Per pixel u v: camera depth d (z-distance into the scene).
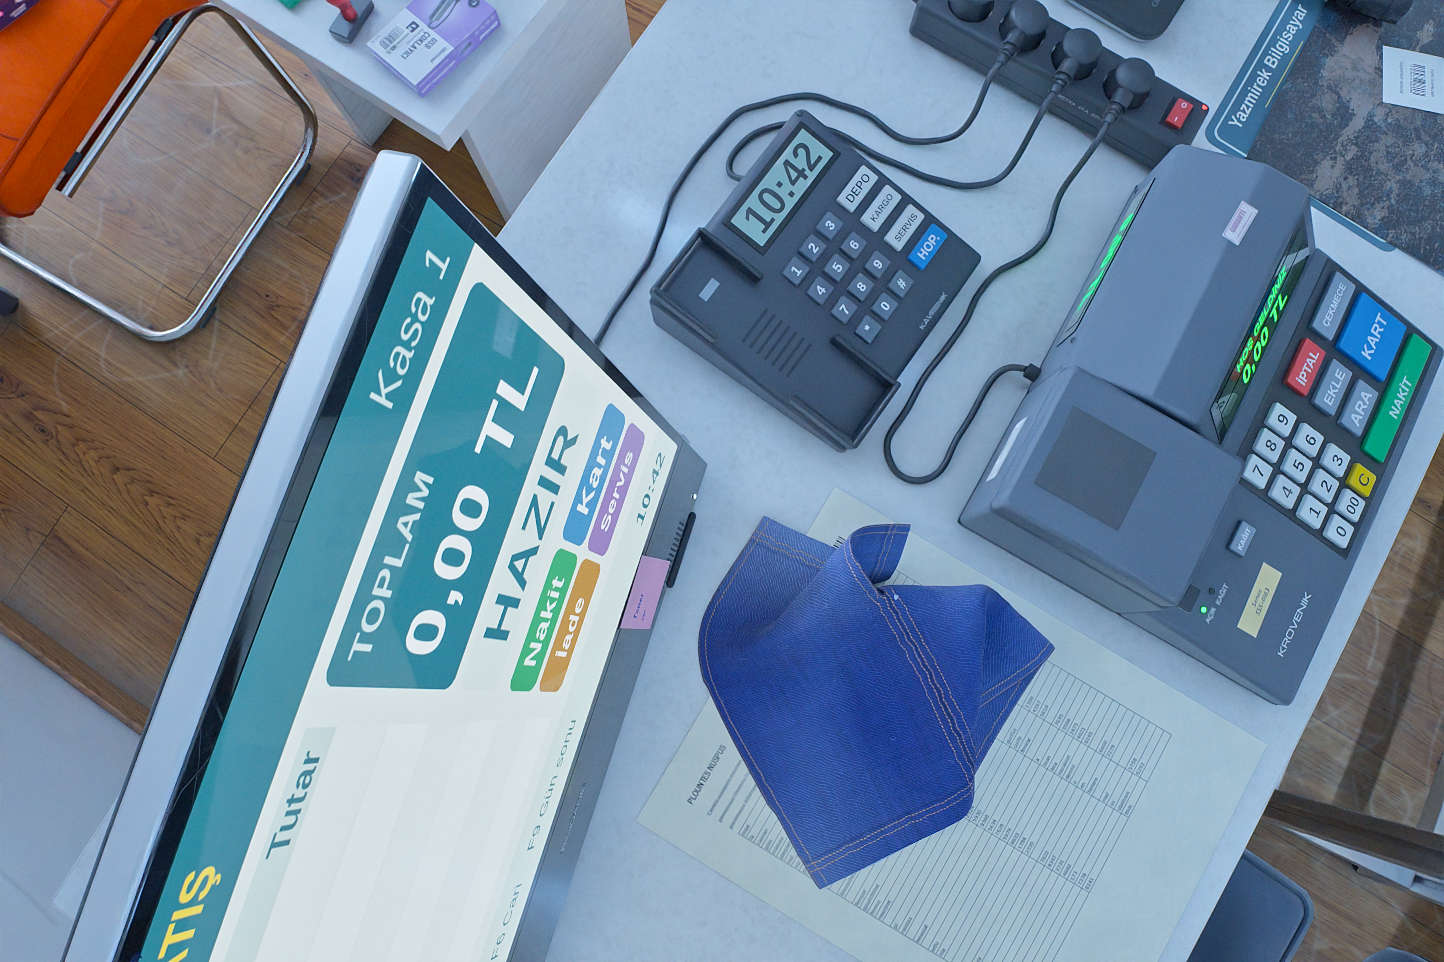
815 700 0.680
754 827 0.672
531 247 0.746
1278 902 0.931
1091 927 0.661
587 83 1.379
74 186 1.131
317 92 1.575
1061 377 0.622
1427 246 0.747
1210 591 0.648
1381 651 1.423
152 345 1.499
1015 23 0.713
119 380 1.489
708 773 0.678
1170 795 0.676
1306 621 0.664
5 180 1.042
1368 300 0.684
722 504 0.712
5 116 1.041
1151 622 0.654
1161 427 0.606
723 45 0.776
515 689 0.481
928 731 0.661
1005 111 0.767
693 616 0.698
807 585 0.699
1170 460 0.603
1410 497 0.715
